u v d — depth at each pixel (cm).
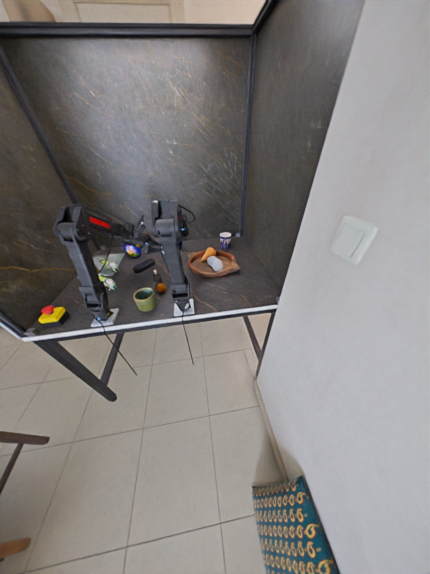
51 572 75.4
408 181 25.7
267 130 82.4
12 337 176.5
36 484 96.0
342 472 47.8
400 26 24.4
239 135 105.2
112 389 133.3
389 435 33.4
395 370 30.8
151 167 109.2
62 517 86.9
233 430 110.9
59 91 85.1
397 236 27.9
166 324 80.1
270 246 94.5
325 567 54.2
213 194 124.0
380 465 36.1
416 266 26.0
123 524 84.5
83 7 81.5
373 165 30.1
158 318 77.2
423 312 25.9
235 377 136.6
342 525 50.7
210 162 111.8
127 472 98.2
